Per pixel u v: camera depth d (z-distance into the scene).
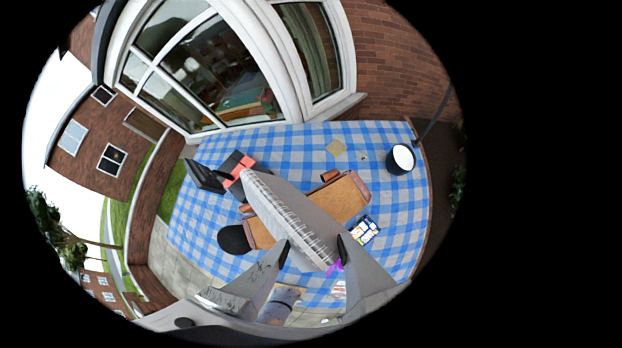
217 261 0.522
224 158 0.969
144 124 3.220
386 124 0.435
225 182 0.737
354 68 0.607
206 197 0.847
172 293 0.803
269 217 0.109
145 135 3.253
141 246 1.651
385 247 0.163
